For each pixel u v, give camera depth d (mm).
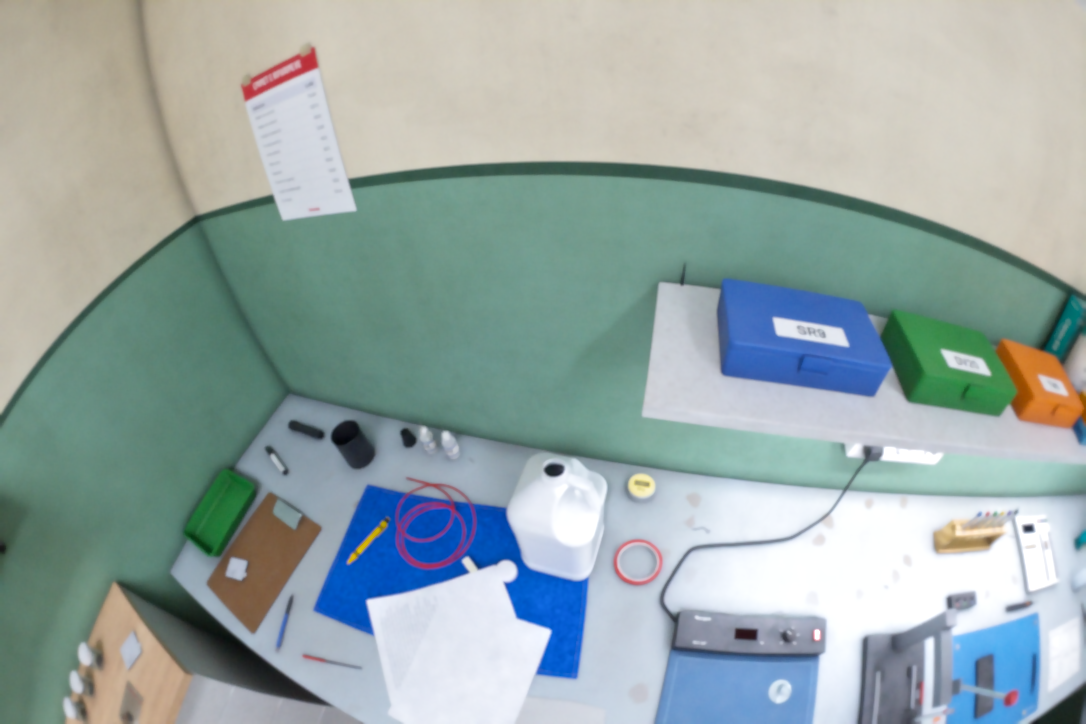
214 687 472
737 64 334
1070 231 203
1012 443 274
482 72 418
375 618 654
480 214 569
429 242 628
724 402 392
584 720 511
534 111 443
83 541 437
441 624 650
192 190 666
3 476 235
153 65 421
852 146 344
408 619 659
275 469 940
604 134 443
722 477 840
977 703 265
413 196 573
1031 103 148
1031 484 525
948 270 379
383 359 881
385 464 940
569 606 669
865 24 233
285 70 442
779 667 517
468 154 506
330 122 503
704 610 632
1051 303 292
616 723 502
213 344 858
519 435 932
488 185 533
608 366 709
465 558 733
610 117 426
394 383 934
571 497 595
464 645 620
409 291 715
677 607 646
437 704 539
